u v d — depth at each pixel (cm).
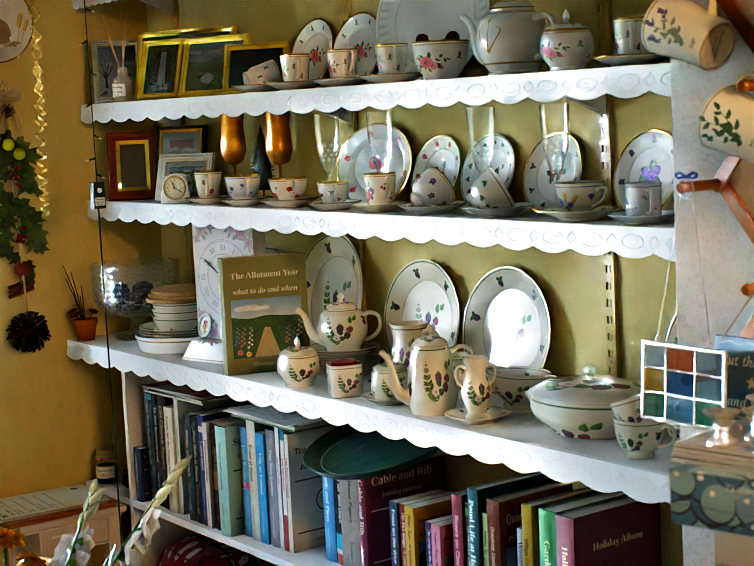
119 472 418.1
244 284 335.4
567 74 250.8
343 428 326.9
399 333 306.5
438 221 283.1
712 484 156.4
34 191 394.1
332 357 322.4
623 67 240.2
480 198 276.4
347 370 303.5
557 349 292.6
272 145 352.6
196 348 360.3
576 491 275.8
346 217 307.7
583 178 281.7
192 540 382.7
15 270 392.3
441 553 286.7
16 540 241.5
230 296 334.6
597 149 277.9
